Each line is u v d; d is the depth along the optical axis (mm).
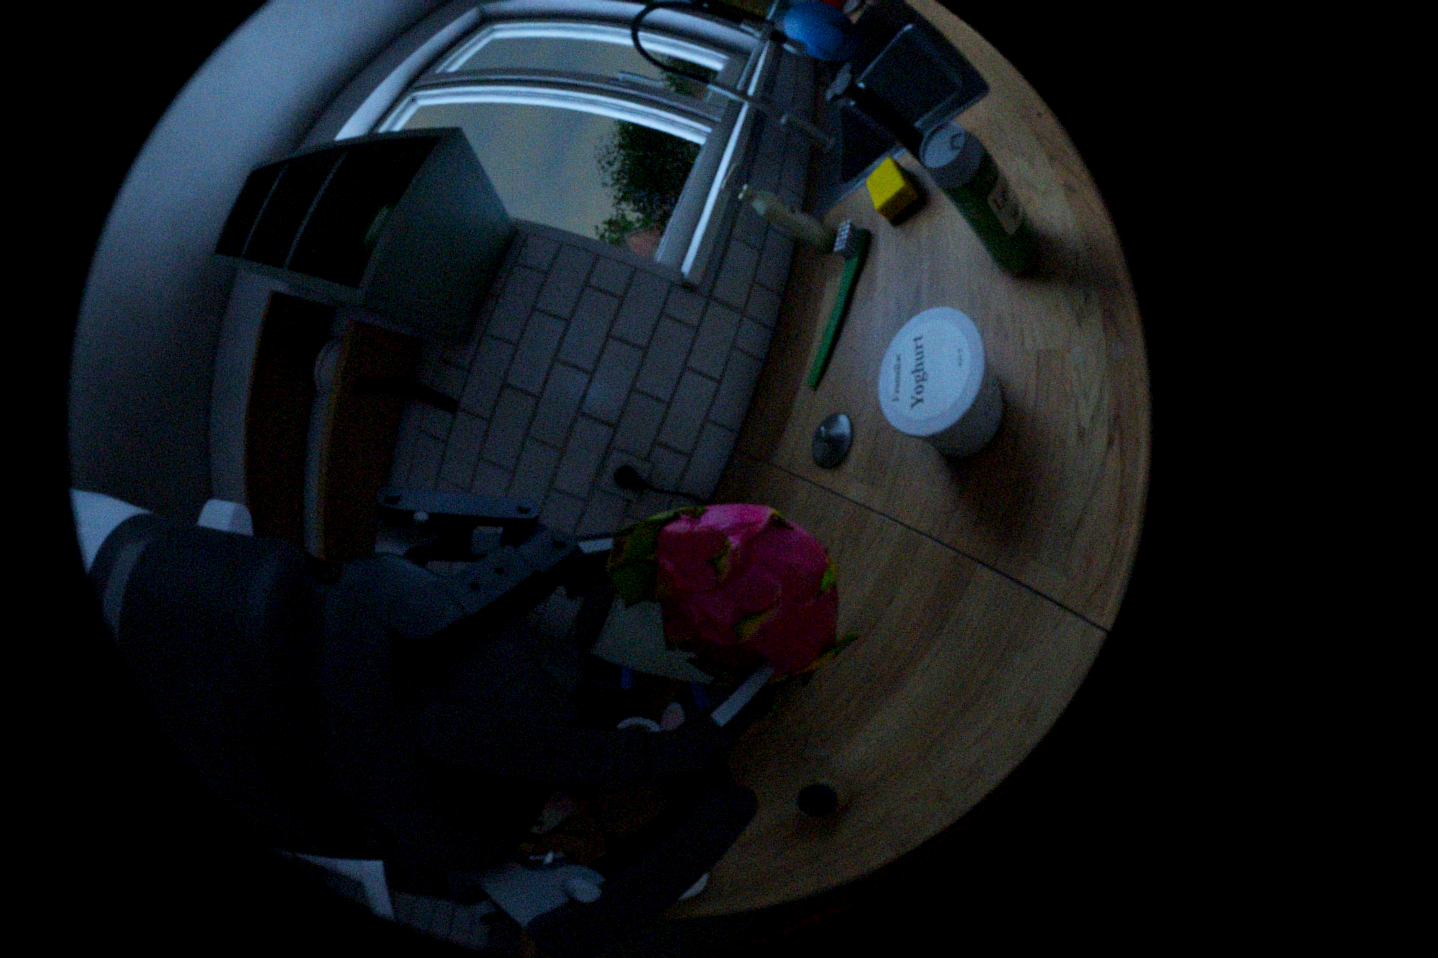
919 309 201
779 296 546
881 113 126
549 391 557
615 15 490
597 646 227
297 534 561
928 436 126
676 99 583
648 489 576
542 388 558
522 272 535
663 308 547
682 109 604
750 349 554
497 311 541
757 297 544
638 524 101
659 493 577
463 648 54
